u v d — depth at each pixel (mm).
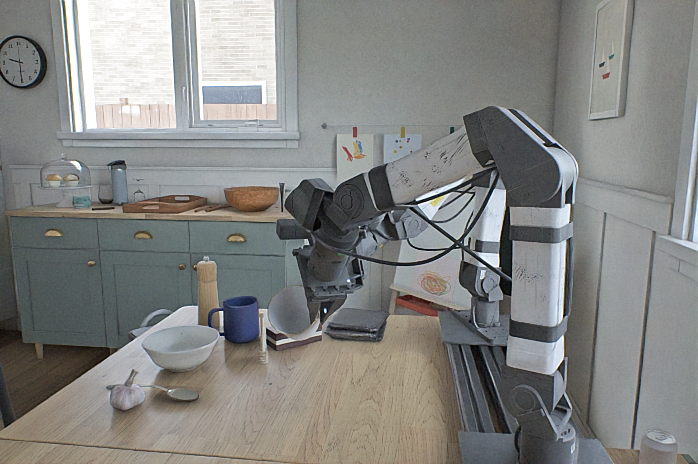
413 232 1057
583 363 2195
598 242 2021
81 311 2868
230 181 3088
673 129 1464
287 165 3040
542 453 633
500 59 2796
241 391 994
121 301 2826
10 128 3223
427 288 2481
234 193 2708
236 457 787
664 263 1495
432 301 2420
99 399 961
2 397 1305
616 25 1864
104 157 3176
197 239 2702
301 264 849
